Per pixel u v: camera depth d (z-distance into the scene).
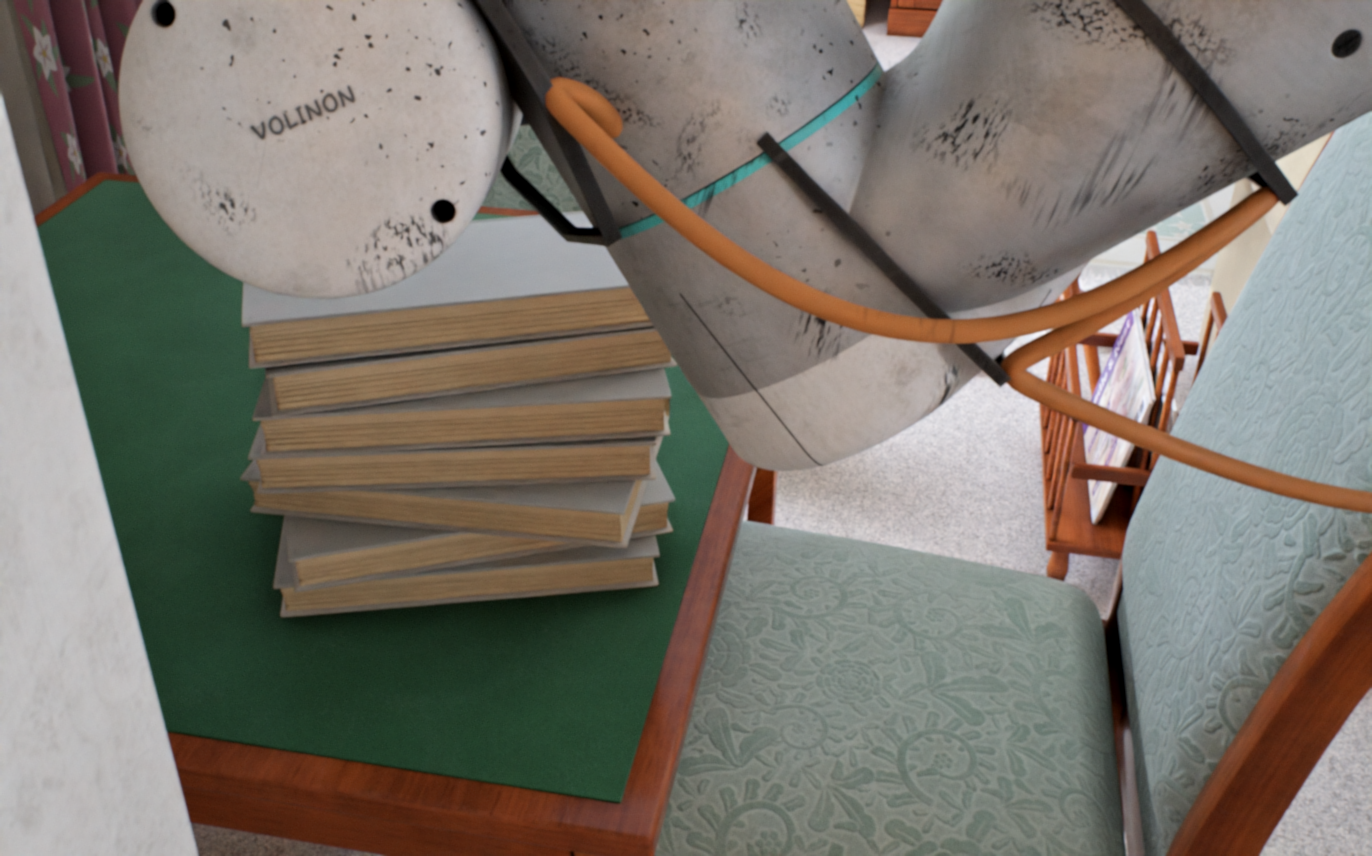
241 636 0.835
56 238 1.311
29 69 1.515
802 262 0.386
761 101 0.373
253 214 0.357
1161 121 0.363
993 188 0.374
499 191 1.728
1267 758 0.833
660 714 0.783
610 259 0.823
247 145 0.351
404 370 0.777
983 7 0.376
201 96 0.347
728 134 0.374
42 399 0.231
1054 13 0.361
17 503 0.228
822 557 1.218
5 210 0.217
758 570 1.201
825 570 1.199
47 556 0.238
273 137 0.351
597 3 0.364
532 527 0.820
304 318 0.742
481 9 0.384
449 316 0.768
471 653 0.823
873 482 2.215
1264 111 0.365
